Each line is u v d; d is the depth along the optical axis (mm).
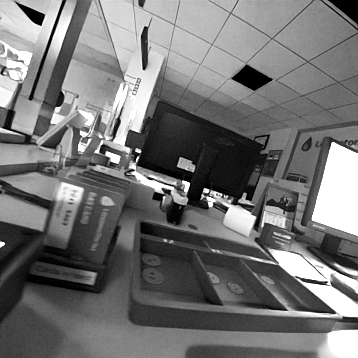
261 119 4437
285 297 230
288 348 152
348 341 185
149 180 957
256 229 625
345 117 3003
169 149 678
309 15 1604
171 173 725
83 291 141
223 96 3944
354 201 484
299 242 662
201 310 134
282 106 3451
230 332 151
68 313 120
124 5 2256
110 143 855
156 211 442
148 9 2201
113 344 110
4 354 86
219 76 3210
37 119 652
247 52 2379
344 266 464
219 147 700
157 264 209
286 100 3191
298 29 1784
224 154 709
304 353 151
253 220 468
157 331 130
